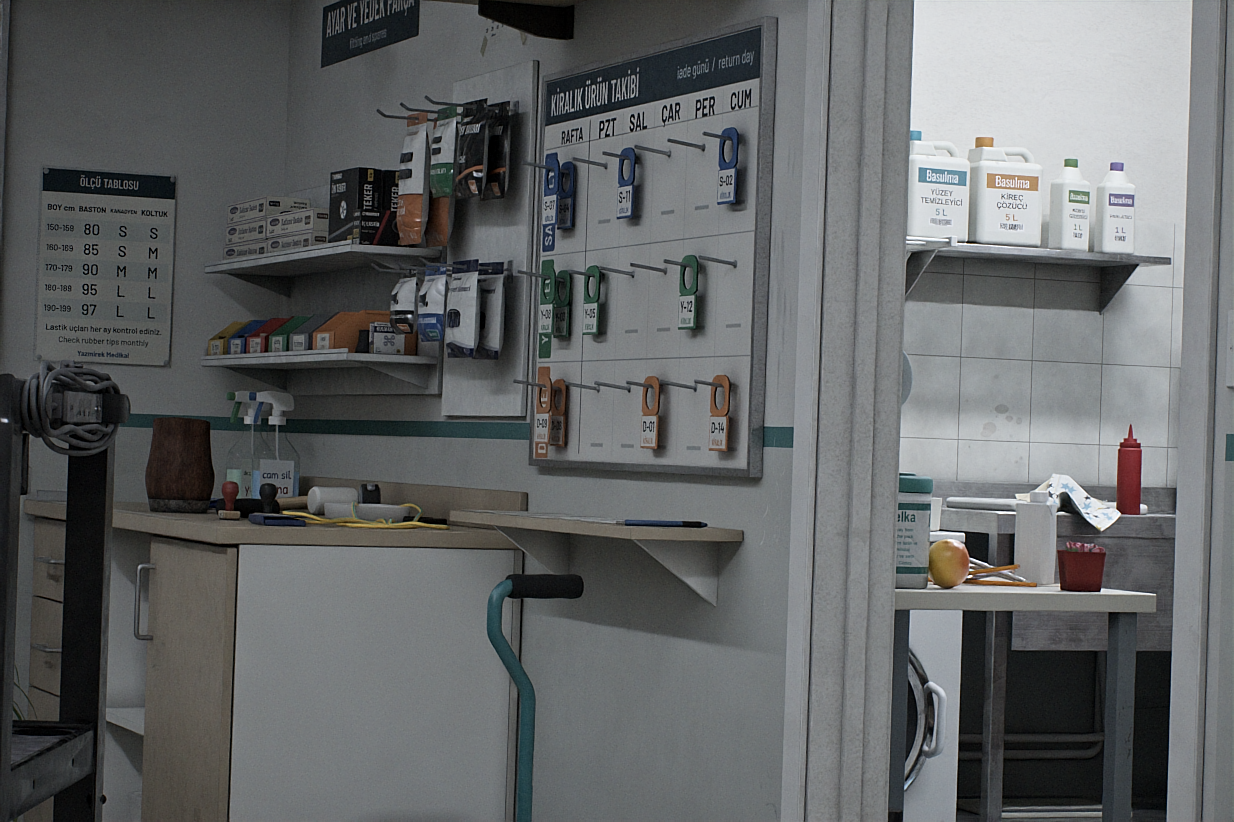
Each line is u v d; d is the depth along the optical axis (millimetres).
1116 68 7427
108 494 3370
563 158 5035
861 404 4182
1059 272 7352
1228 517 3271
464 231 5475
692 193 4551
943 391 7222
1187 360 3332
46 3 6367
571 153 5003
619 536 4346
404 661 5084
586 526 4461
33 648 6276
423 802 5097
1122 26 7434
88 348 6394
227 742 4962
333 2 6297
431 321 5295
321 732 5025
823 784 4172
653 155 4691
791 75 4297
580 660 4932
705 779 4472
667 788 4596
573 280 4974
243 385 6538
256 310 6550
